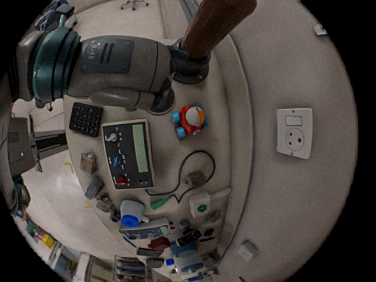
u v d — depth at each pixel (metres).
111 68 0.059
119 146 0.236
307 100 0.088
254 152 0.275
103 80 0.061
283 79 0.134
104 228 1.122
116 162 0.219
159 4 0.886
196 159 0.338
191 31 0.144
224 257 0.379
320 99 0.054
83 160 0.229
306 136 0.090
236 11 0.060
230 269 0.256
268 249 0.115
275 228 0.139
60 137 0.537
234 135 0.337
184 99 0.309
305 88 0.085
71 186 0.960
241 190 0.313
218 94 0.333
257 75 0.205
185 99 0.310
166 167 0.318
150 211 0.322
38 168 0.691
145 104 0.090
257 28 0.122
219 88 0.332
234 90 0.291
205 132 0.335
